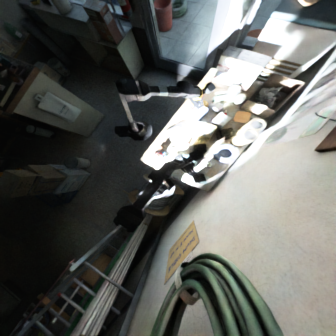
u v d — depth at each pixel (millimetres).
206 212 609
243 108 734
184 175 788
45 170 1335
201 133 729
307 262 178
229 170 753
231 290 164
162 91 465
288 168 340
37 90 1040
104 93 1810
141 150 1670
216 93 750
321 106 408
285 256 205
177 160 422
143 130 778
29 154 1987
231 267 195
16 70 921
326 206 205
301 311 152
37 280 1844
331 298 140
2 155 1801
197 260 273
